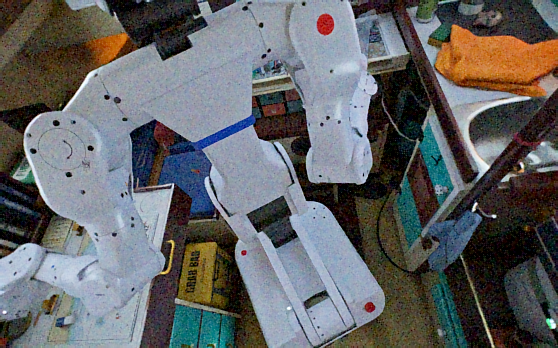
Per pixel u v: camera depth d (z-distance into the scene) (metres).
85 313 0.810
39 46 1.287
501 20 0.934
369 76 0.736
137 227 0.493
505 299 1.033
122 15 0.361
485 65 0.831
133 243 0.493
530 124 0.469
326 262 1.154
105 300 0.500
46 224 1.013
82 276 0.567
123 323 0.771
